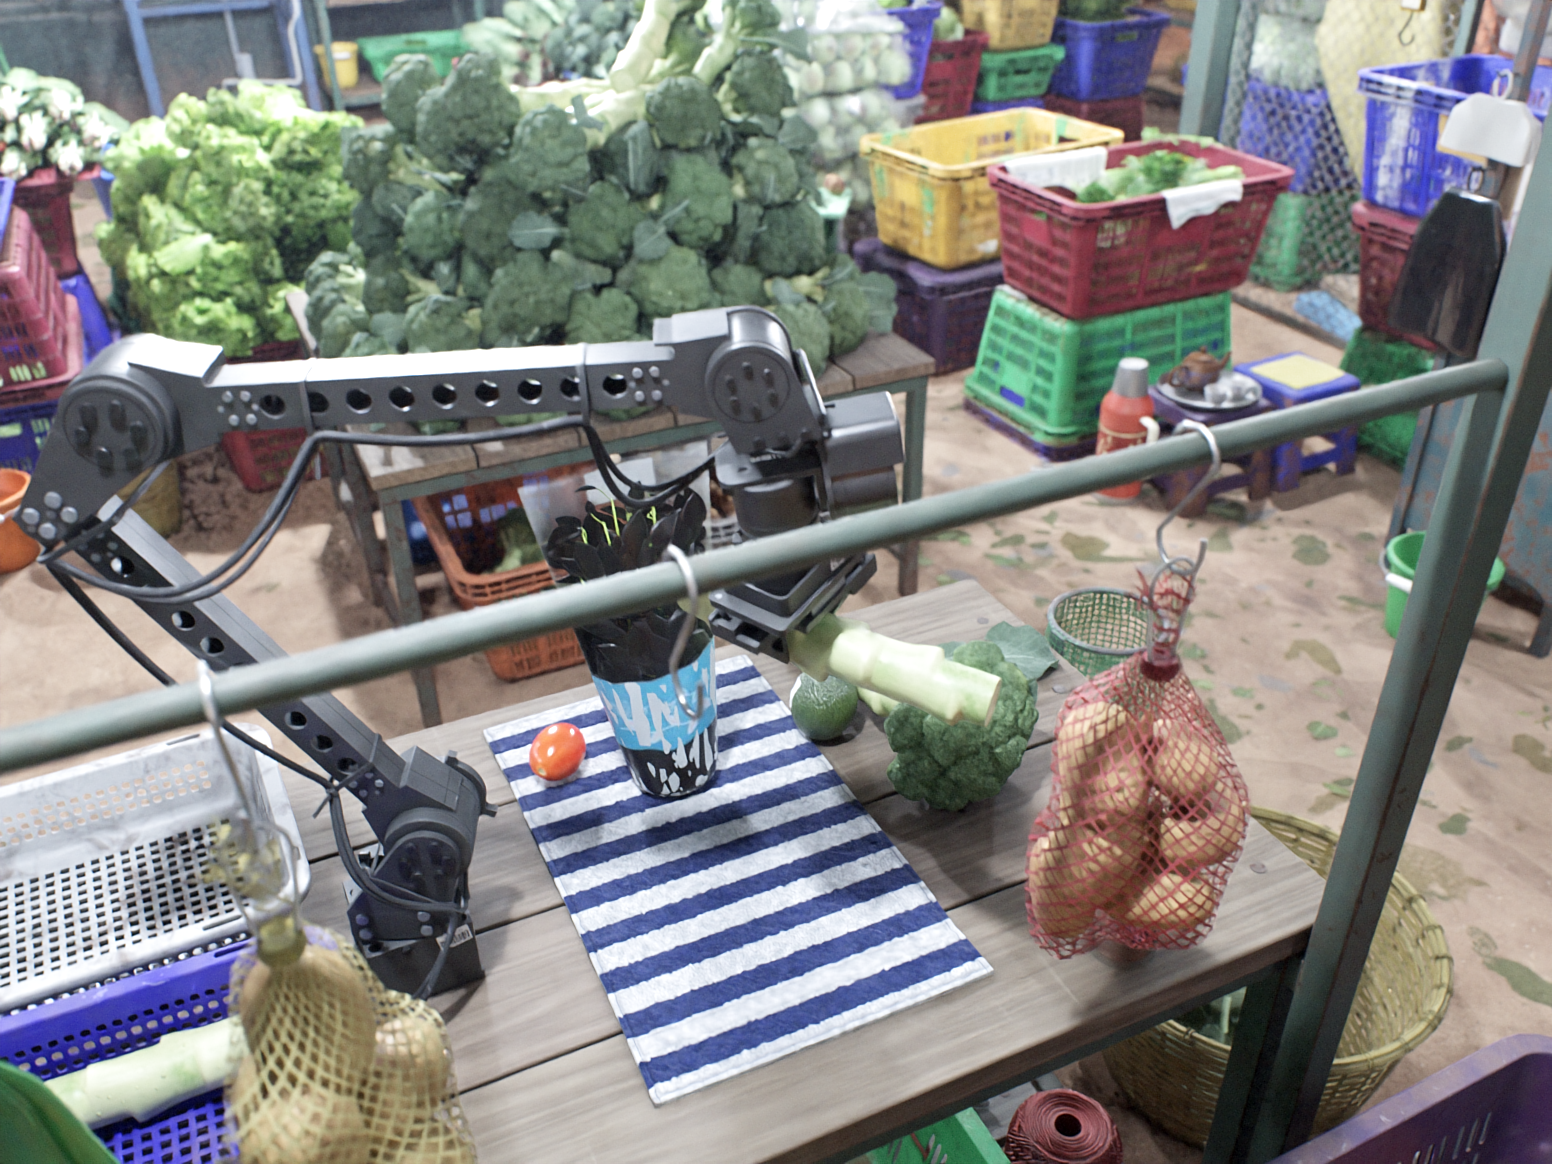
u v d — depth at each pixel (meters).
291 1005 0.649
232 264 3.296
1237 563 3.178
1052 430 3.605
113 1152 0.974
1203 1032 1.954
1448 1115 1.166
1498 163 2.631
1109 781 0.840
